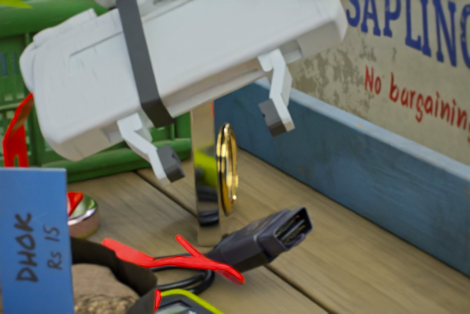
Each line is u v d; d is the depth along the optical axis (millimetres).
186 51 769
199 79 762
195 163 944
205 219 958
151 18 786
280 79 755
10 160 984
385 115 2876
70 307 376
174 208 1049
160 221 1021
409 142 945
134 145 761
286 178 1107
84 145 780
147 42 778
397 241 957
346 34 2966
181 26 777
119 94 768
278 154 1122
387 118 2870
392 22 2775
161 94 763
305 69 3183
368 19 2864
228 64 760
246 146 1180
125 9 777
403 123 2812
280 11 764
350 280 893
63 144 771
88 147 784
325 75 3095
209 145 938
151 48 776
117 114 765
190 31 774
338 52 3016
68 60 789
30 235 367
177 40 774
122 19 776
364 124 994
